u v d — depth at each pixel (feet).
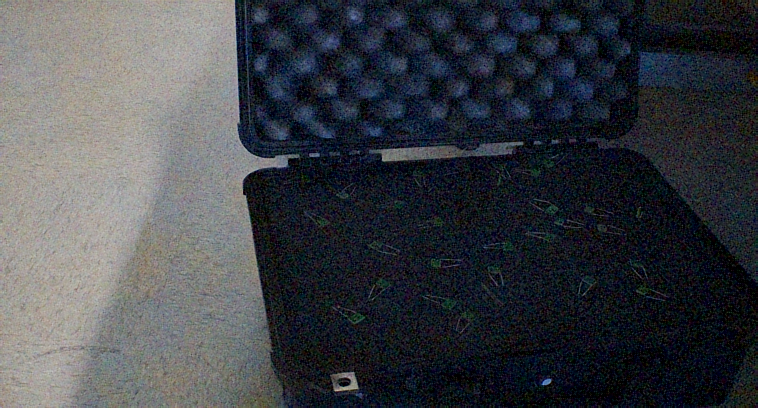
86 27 5.151
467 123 3.271
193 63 4.790
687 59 3.892
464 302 2.572
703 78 3.941
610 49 3.341
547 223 2.943
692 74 3.931
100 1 5.516
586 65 3.355
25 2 5.459
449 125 3.262
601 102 3.351
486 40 3.243
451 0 3.145
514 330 2.479
